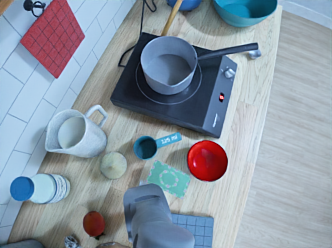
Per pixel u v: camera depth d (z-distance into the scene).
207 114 0.555
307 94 1.641
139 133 0.591
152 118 0.608
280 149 1.475
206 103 0.562
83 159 0.564
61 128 0.479
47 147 0.417
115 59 0.684
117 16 0.695
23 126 0.445
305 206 1.322
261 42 0.712
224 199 0.526
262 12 0.712
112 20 0.673
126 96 0.570
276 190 1.369
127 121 0.604
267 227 1.281
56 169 0.553
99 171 0.552
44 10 0.361
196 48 0.630
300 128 1.533
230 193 0.531
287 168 1.423
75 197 0.527
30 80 0.422
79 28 0.482
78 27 0.477
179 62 0.604
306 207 1.319
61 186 0.479
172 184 0.482
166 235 0.193
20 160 0.467
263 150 1.473
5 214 0.453
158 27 0.735
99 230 0.454
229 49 0.512
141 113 0.594
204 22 0.744
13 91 0.386
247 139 0.584
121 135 0.589
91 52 0.623
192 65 0.573
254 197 1.355
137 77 0.593
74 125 0.482
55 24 0.400
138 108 0.563
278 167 1.427
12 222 0.487
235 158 0.564
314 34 1.890
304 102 1.614
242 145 0.578
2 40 0.320
